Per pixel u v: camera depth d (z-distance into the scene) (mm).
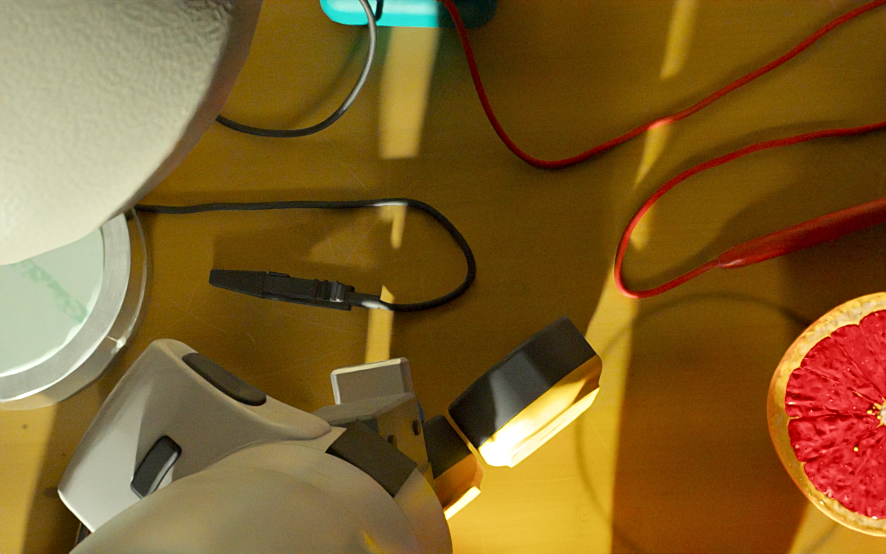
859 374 760
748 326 818
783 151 831
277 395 824
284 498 446
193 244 838
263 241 836
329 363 825
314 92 846
